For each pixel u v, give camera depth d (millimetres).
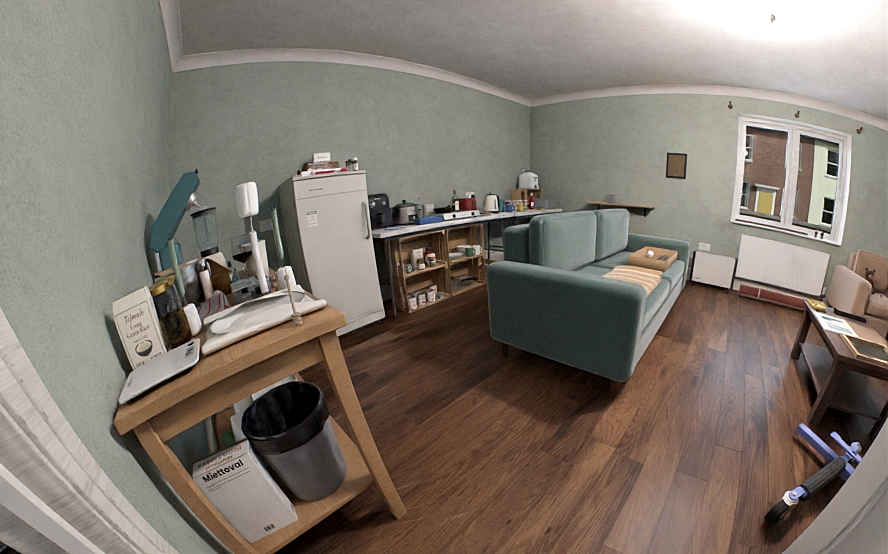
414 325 2320
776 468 987
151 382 258
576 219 1827
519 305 1582
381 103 2202
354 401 673
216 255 947
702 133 2854
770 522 731
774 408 1336
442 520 883
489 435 1276
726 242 3168
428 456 1146
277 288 762
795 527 720
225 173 1320
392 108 2312
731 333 2181
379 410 1387
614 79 2832
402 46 1832
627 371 1371
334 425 996
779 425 1216
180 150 932
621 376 1381
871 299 1798
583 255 1970
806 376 1571
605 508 937
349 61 1767
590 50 2143
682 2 1167
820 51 1055
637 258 2195
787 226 2777
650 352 1935
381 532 808
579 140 3726
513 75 2820
